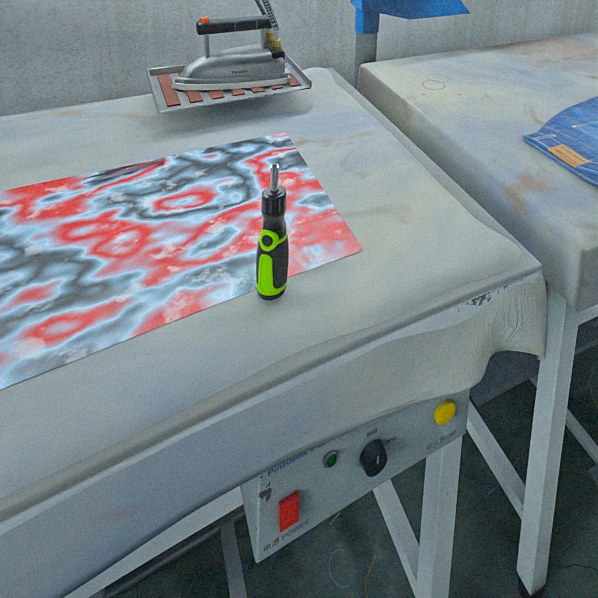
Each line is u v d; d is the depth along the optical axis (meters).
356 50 1.544
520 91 1.358
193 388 0.585
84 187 0.902
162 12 1.490
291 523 0.677
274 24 1.160
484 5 2.041
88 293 0.702
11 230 0.807
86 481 0.532
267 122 1.130
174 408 0.571
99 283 0.717
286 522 0.674
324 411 0.640
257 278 0.687
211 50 1.583
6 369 0.613
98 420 0.554
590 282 0.852
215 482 0.592
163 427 0.559
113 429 0.550
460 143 1.099
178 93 1.120
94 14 1.416
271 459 0.623
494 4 2.064
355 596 1.161
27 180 0.919
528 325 0.782
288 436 0.623
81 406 0.567
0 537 0.506
